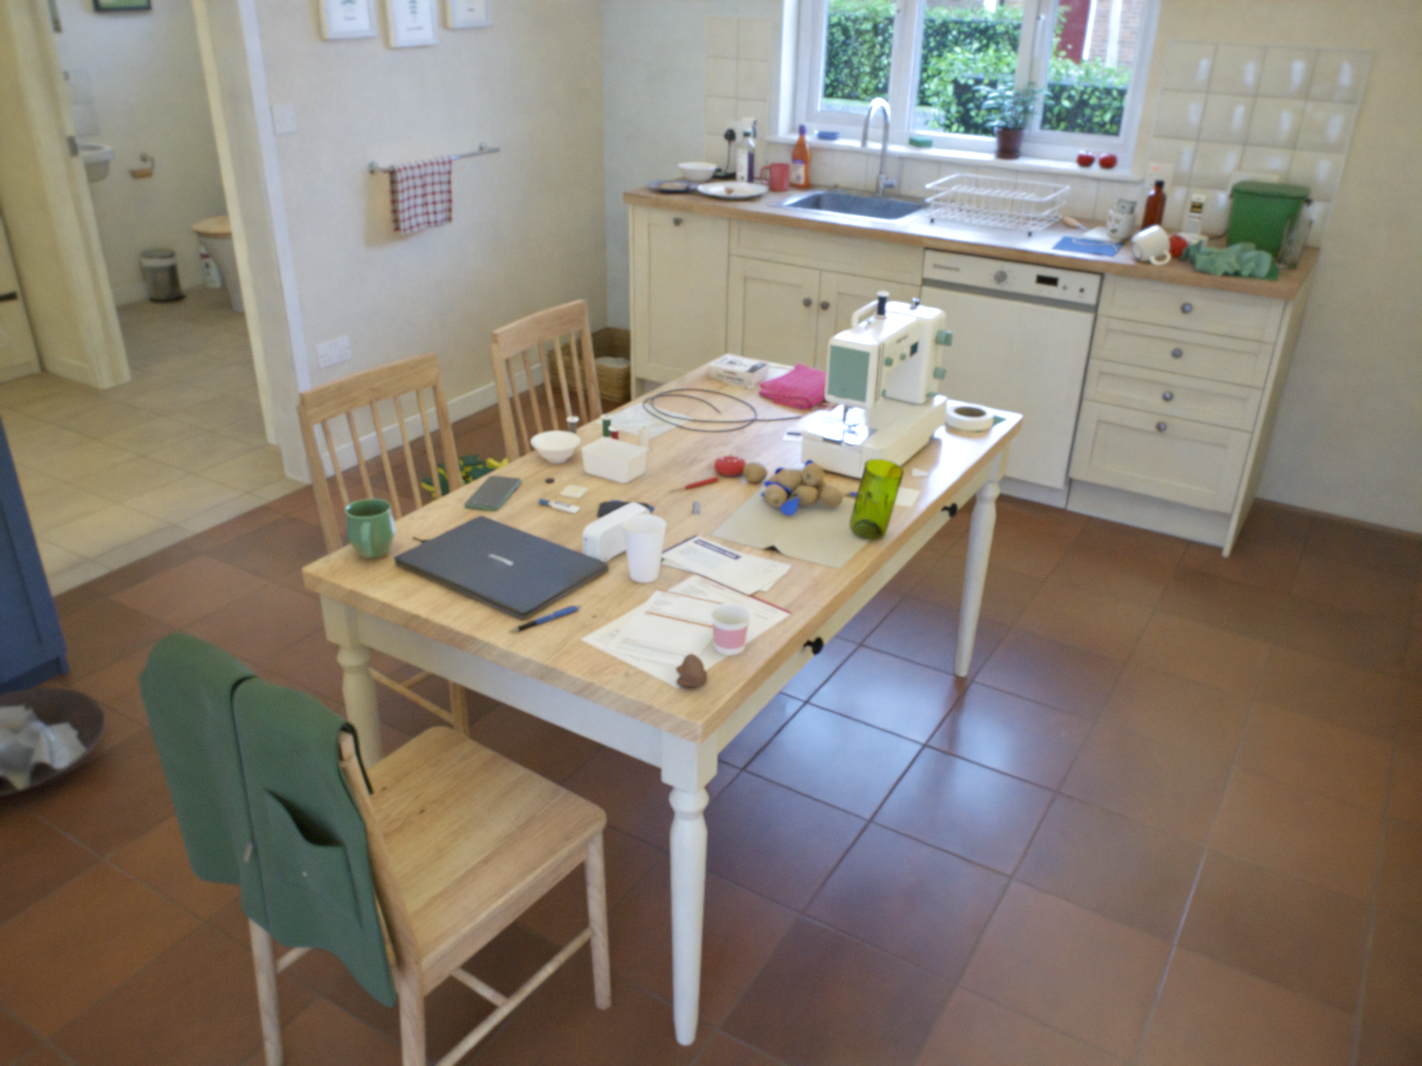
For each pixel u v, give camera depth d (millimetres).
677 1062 2026
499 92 4463
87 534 3768
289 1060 2015
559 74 4733
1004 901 2385
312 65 3709
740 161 4507
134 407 4790
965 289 3901
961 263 3846
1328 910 2379
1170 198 3962
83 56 5629
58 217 4636
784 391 2863
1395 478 3933
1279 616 3440
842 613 2172
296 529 3828
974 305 3883
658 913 2337
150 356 5374
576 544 2161
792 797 2665
